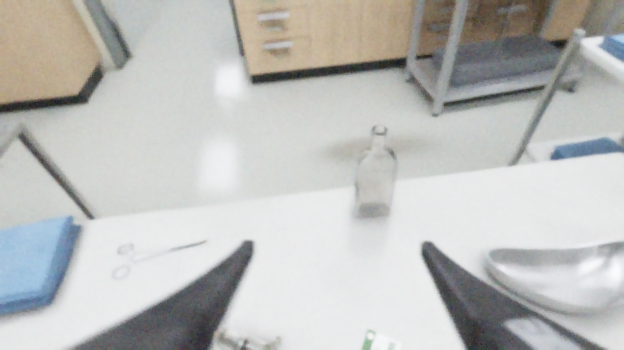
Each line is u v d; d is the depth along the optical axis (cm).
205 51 299.4
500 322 7.9
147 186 185.6
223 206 72.8
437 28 230.3
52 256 61.5
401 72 253.3
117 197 181.2
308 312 55.7
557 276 57.1
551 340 7.1
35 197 185.0
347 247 63.8
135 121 230.1
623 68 80.7
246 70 270.5
